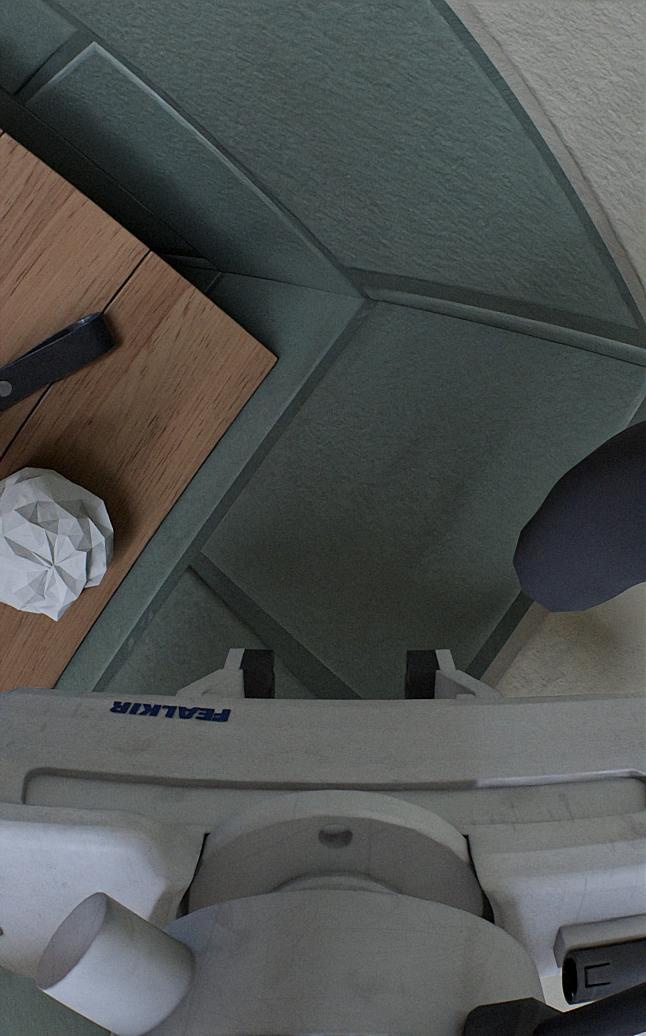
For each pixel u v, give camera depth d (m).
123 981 0.078
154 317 0.421
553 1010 0.071
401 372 0.405
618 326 0.283
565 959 0.118
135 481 0.455
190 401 0.457
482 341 0.375
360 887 0.126
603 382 0.313
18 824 0.120
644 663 0.244
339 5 0.187
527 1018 0.068
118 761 0.157
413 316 0.422
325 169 0.315
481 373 0.365
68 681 0.474
